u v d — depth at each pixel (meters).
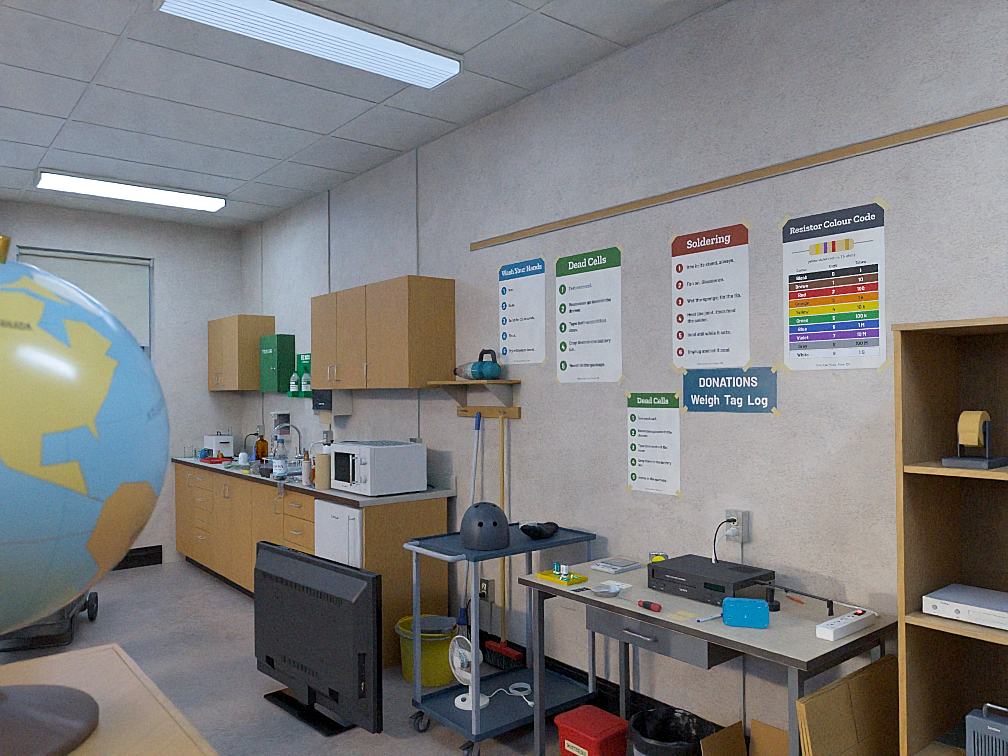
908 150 2.389
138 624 4.789
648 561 3.183
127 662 0.768
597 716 2.915
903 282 2.400
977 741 1.939
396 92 3.765
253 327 6.226
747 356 2.837
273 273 6.372
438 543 3.243
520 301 3.862
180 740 0.596
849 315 2.534
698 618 2.395
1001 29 2.188
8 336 0.506
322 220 5.645
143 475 0.582
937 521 2.151
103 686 0.706
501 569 3.885
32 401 0.500
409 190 4.695
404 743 3.146
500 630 3.992
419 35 3.159
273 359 5.989
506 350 3.950
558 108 3.644
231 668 4.015
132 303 6.449
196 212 6.256
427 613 4.160
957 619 1.975
